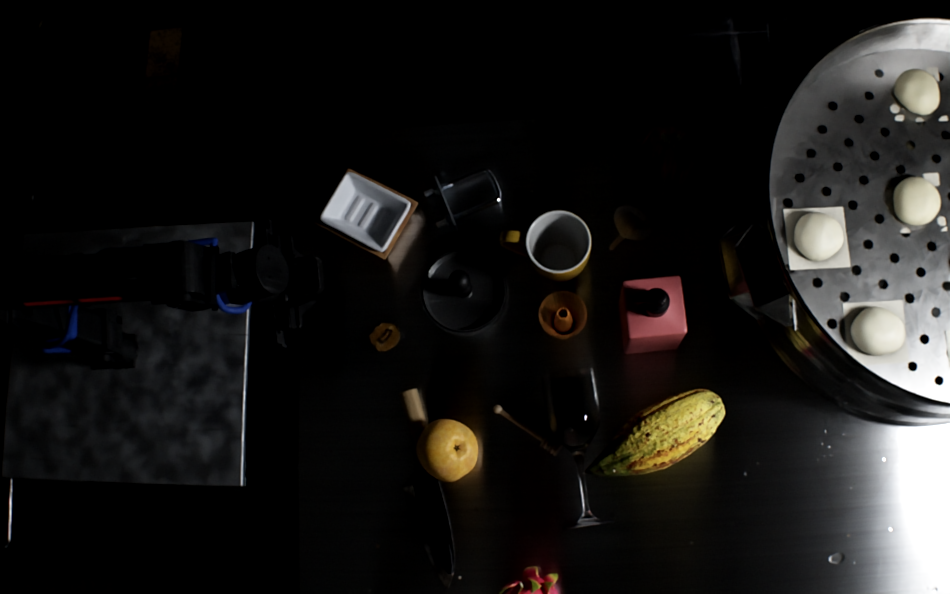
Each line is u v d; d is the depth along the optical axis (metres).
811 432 1.268
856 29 2.254
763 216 1.150
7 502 1.701
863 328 1.120
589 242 1.260
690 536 1.254
